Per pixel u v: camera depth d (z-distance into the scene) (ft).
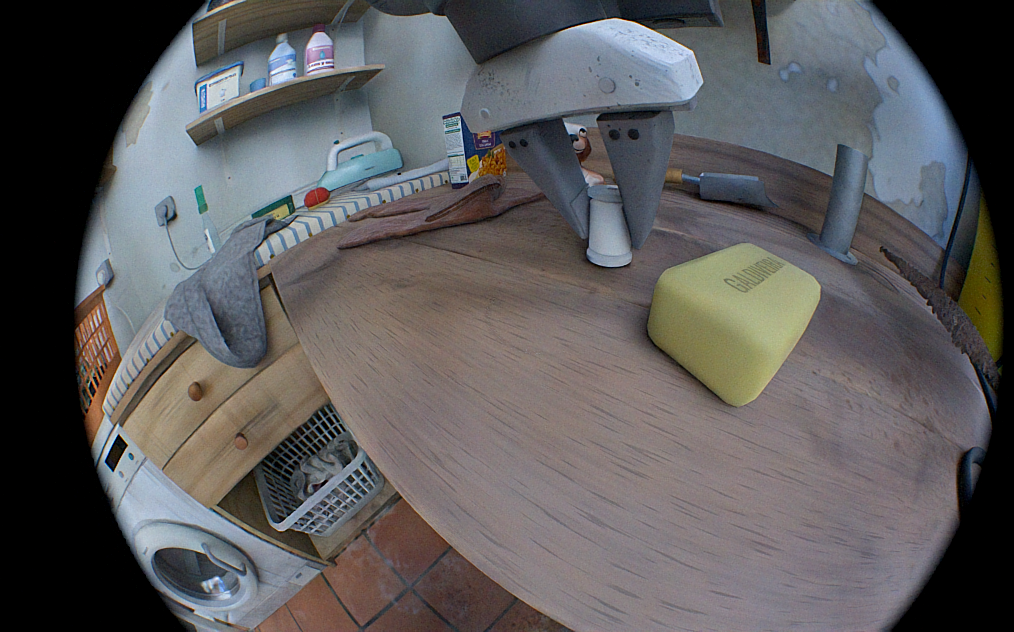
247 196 1.657
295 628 0.928
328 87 1.662
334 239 0.926
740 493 0.185
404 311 0.450
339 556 1.909
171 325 0.520
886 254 0.366
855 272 0.540
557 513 0.200
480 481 0.225
